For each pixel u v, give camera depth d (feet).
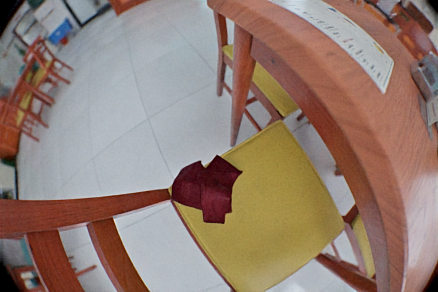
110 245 0.395
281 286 1.852
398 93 0.221
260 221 1.016
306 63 0.273
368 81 0.223
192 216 1.034
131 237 2.213
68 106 3.316
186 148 2.737
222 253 0.934
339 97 0.239
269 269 0.860
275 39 0.308
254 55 0.639
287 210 1.024
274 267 0.863
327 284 1.709
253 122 2.168
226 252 0.934
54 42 4.699
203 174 1.023
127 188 2.516
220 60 1.859
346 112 0.239
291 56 0.301
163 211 2.395
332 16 0.325
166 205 2.428
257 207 1.048
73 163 2.680
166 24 4.231
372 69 0.233
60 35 4.756
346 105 0.231
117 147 2.780
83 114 3.129
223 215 1.033
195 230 1.006
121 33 4.428
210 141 2.766
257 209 1.044
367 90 0.213
